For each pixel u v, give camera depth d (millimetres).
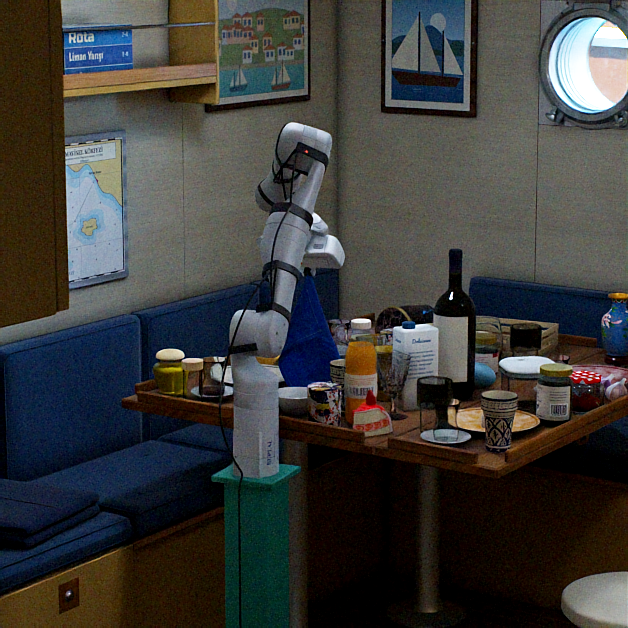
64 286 1605
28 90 1540
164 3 4970
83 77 4478
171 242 5106
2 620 3933
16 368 4515
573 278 5338
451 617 4877
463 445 3859
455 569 5136
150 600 4388
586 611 3719
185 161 5119
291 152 3731
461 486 5081
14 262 1548
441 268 5598
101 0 4756
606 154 5215
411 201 5624
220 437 4950
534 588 4993
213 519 4567
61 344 4651
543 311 5318
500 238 5460
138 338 4901
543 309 5317
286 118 5504
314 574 4983
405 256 5668
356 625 4852
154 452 4816
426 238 5613
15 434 4536
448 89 5470
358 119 5691
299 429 3967
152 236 5033
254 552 3659
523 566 5003
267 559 3649
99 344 4768
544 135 5321
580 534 4883
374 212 5710
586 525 4868
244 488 3644
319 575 5004
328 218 5751
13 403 4518
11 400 4514
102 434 4814
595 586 3840
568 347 4801
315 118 5632
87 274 4804
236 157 5315
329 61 5663
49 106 1563
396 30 5544
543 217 5365
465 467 3731
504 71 5365
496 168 5431
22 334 4641
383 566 5285
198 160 5168
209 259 5260
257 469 3628
